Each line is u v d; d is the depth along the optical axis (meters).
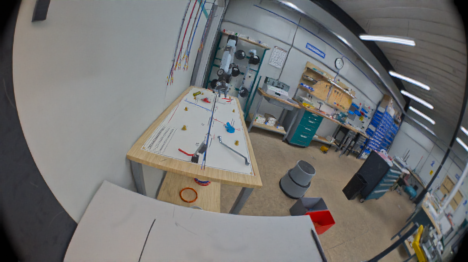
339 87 3.143
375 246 0.978
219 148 0.671
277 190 1.740
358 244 1.060
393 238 0.982
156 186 0.950
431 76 1.111
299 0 2.182
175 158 0.518
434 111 1.750
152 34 0.389
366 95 3.303
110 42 0.213
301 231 0.363
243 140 0.807
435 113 1.838
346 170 2.869
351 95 3.110
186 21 0.653
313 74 2.979
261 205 1.461
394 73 2.301
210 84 2.848
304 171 1.576
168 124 0.701
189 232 0.286
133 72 0.369
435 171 1.577
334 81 2.945
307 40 2.644
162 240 0.242
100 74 0.222
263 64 2.899
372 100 3.415
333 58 2.830
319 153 3.217
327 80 3.052
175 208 0.330
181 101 1.016
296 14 2.357
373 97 3.364
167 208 0.320
